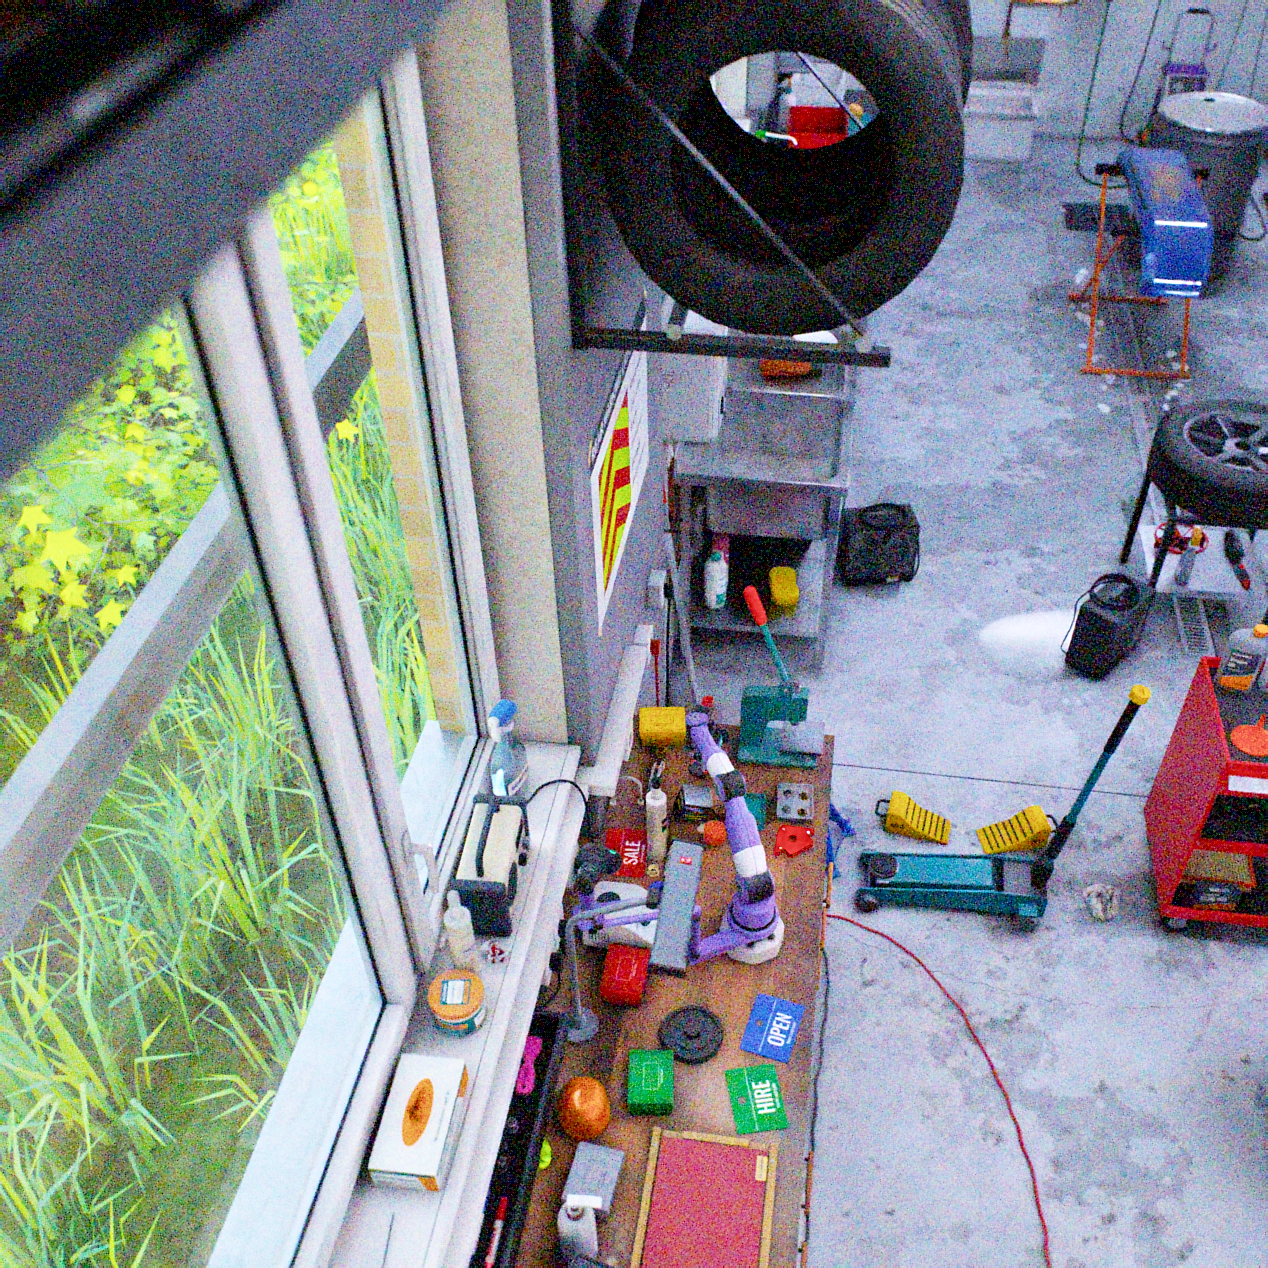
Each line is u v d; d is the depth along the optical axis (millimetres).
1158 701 4944
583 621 2757
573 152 2104
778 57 5980
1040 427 6382
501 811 2669
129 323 376
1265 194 8350
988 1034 3890
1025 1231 3452
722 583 4987
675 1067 2777
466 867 2562
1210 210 7254
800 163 2703
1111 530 5751
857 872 4348
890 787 4630
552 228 2157
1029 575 5520
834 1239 3440
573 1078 2655
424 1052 2432
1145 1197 3517
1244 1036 3878
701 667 5108
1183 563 5062
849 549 5337
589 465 2633
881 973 4053
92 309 357
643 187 2183
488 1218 2416
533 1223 2530
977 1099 3734
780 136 5830
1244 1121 3677
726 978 2941
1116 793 4605
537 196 2123
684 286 2292
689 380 3791
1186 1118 3686
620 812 3312
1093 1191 3531
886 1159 3603
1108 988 4005
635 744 3490
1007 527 5774
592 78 2303
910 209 2141
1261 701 3790
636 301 3025
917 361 6871
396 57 568
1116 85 8912
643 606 3666
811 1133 3654
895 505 5359
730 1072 2764
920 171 2095
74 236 346
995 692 4988
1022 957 4092
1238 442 4883
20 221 323
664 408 3869
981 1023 3918
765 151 2695
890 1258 3402
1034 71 8927
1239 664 3742
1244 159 7079
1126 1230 3451
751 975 2946
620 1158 2566
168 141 388
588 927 2657
